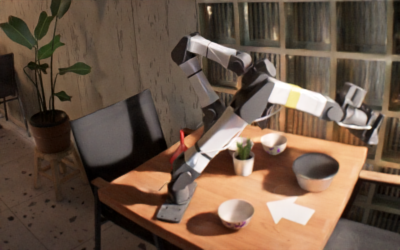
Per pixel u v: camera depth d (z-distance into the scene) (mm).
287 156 1039
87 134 1399
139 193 980
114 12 1913
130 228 1178
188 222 811
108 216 1281
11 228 1735
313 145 1065
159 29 1672
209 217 817
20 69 3032
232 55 1172
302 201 791
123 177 1083
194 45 1285
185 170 869
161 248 989
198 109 1546
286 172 949
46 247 1571
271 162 1026
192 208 869
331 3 1041
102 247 1556
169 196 896
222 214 787
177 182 865
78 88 2313
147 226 854
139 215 873
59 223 1783
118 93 1986
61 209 1924
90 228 1725
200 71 1313
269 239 681
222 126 857
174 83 1642
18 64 3050
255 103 822
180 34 1575
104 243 1588
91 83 2185
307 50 1127
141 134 1572
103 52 2040
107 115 1489
